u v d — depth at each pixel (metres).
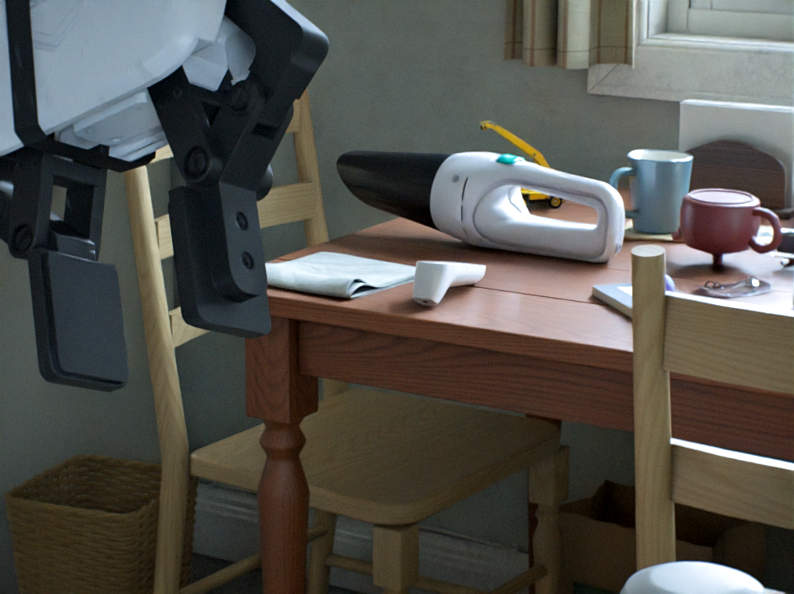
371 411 2.855
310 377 2.360
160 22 0.571
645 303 1.687
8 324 3.097
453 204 2.462
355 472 2.598
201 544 3.538
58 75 0.591
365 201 2.572
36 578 3.022
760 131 2.685
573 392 2.149
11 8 0.603
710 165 2.707
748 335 1.651
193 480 3.090
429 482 2.560
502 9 3.036
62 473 3.162
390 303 2.229
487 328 2.125
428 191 2.486
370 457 2.657
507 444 2.710
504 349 2.115
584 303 2.229
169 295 3.431
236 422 3.461
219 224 0.571
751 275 2.359
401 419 2.819
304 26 0.570
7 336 3.099
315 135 3.259
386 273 2.345
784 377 1.639
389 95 3.170
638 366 1.712
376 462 2.637
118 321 0.617
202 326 0.565
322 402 2.898
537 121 3.042
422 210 2.500
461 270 2.244
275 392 2.335
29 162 0.614
